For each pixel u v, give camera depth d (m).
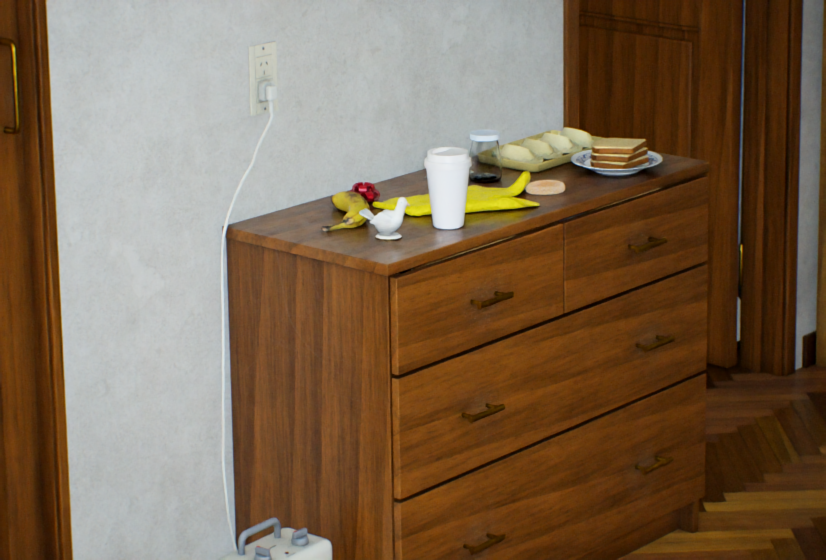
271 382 4.658
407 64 5.031
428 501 4.543
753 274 6.270
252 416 4.712
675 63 6.279
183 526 4.725
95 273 4.467
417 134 5.084
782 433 5.858
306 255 4.518
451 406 4.556
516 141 5.225
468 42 5.166
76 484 4.502
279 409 4.656
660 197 4.967
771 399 6.098
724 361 6.320
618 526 5.014
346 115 4.914
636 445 5.023
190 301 4.657
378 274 4.414
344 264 4.454
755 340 6.285
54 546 4.492
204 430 4.733
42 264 4.372
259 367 4.674
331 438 4.572
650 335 5.007
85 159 4.412
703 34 6.193
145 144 4.516
